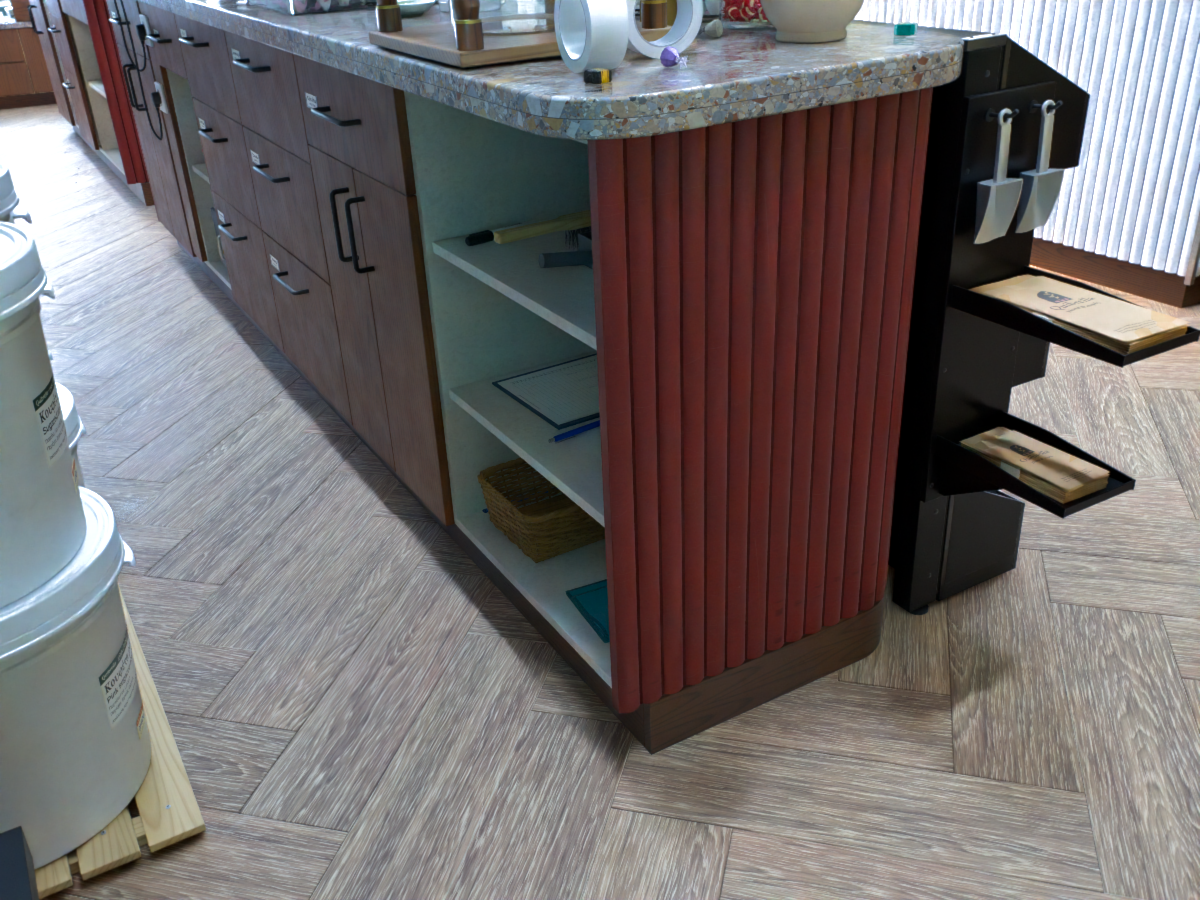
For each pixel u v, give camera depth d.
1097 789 1.546
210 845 1.525
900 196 1.470
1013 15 3.348
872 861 1.449
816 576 1.673
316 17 2.063
